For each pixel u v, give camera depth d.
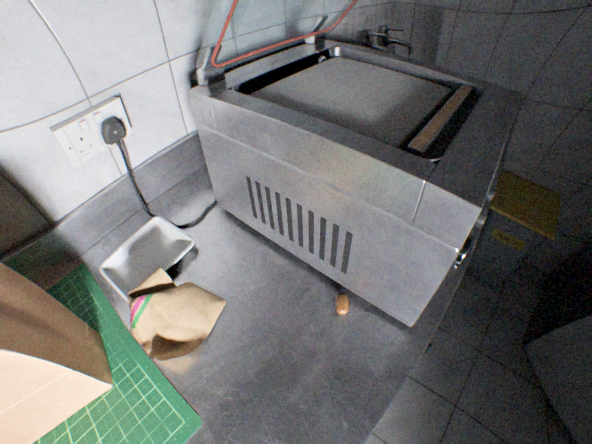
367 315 0.490
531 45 0.996
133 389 0.400
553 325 1.262
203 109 0.475
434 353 1.241
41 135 0.456
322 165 0.371
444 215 0.289
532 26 0.968
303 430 0.364
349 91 0.482
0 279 0.287
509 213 1.132
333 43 0.639
